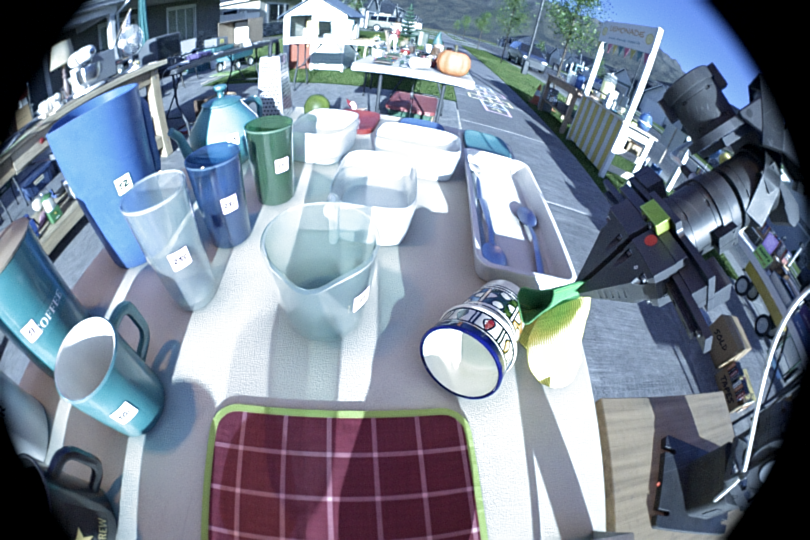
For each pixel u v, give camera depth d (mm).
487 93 4873
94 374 186
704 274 128
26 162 648
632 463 239
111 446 178
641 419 278
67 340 153
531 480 231
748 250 939
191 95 3435
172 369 254
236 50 2306
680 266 149
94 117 174
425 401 281
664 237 164
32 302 142
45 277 164
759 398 116
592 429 269
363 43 2903
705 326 118
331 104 3087
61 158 163
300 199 474
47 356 167
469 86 1543
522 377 310
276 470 213
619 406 292
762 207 103
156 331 278
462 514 206
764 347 1438
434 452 244
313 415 253
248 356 284
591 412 284
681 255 146
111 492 147
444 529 196
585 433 266
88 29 3346
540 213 510
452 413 272
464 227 479
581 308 238
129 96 207
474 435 261
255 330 306
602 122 2783
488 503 216
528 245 467
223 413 236
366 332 326
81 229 1311
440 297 373
